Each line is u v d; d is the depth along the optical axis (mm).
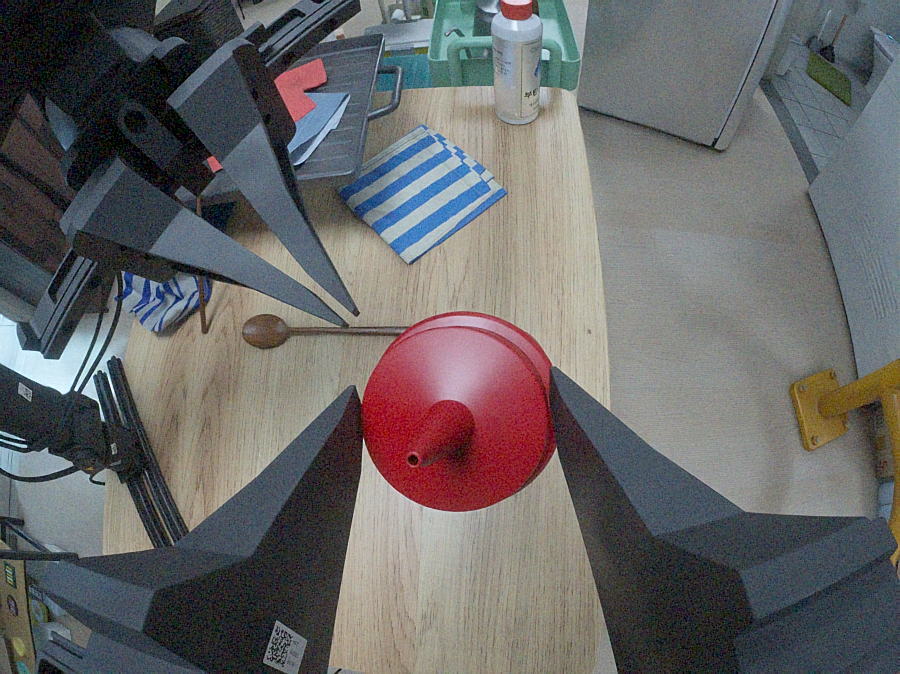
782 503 993
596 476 76
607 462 71
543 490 449
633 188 1398
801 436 1048
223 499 479
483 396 103
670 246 1310
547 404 107
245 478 486
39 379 1436
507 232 557
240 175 106
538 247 545
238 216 621
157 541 449
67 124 96
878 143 813
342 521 93
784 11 732
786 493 1000
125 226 95
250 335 540
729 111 1214
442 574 429
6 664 631
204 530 64
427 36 1382
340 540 91
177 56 98
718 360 1169
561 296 520
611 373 1199
